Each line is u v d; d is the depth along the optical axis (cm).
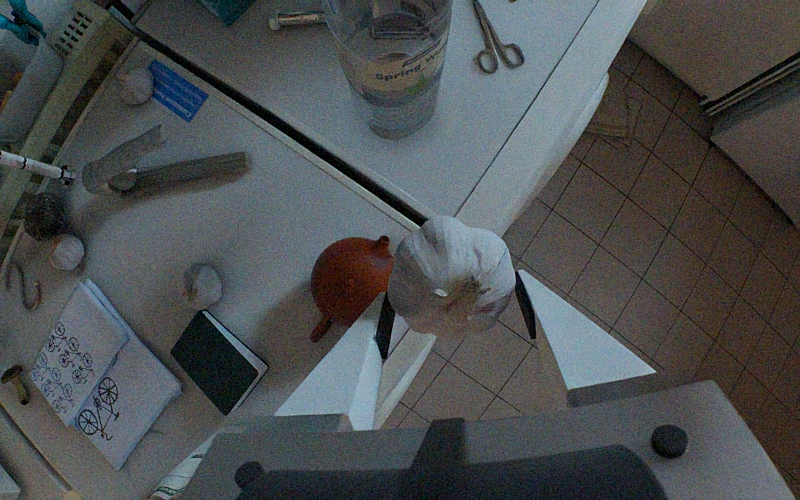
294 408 10.6
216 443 7.9
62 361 43.5
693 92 121.1
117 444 42.6
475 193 41.9
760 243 115.4
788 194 102.7
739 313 114.8
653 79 122.8
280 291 43.0
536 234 123.7
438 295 13.3
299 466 6.9
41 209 42.4
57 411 42.7
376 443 7.0
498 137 42.0
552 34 42.1
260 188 43.9
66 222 45.8
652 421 5.6
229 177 44.4
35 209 42.7
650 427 5.5
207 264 44.0
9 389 45.9
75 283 45.6
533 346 121.5
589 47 41.7
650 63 123.2
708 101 115.8
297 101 44.2
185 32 46.3
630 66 123.8
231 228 44.0
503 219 41.6
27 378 45.6
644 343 118.0
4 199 43.0
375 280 36.0
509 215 41.8
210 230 44.2
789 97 77.5
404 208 46.7
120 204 45.5
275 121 49.4
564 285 121.8
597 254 121.4
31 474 44.6
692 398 5.7
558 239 122.9
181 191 44.8
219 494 6.5
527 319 13.2
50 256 41.5
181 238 44.5
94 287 44.2
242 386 39.4
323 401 10.7
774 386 111.0
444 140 42.5
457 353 123.5
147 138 32.8
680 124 121.0
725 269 116.4
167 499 26.1
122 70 46.9
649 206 120.6
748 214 116.5
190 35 46.2
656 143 121.6
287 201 43.6
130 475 43.4
